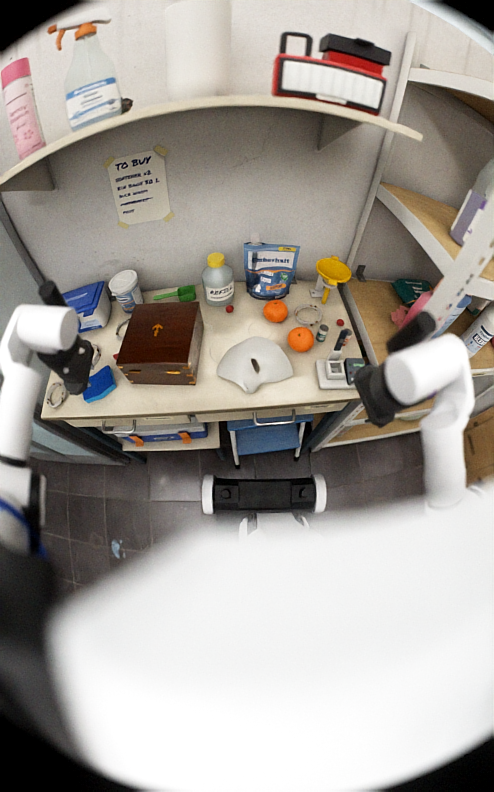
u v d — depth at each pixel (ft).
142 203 1.655
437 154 1.198
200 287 2.574
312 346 2.294
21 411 0.797
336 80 0.511
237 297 2.521
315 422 4.435
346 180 1.641
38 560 0.252
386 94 0.807
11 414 0.747
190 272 2.485
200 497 4.172
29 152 0.528
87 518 3.741
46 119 0.583
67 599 2.798
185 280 2.572
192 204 1.783
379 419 1.498
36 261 1.769
